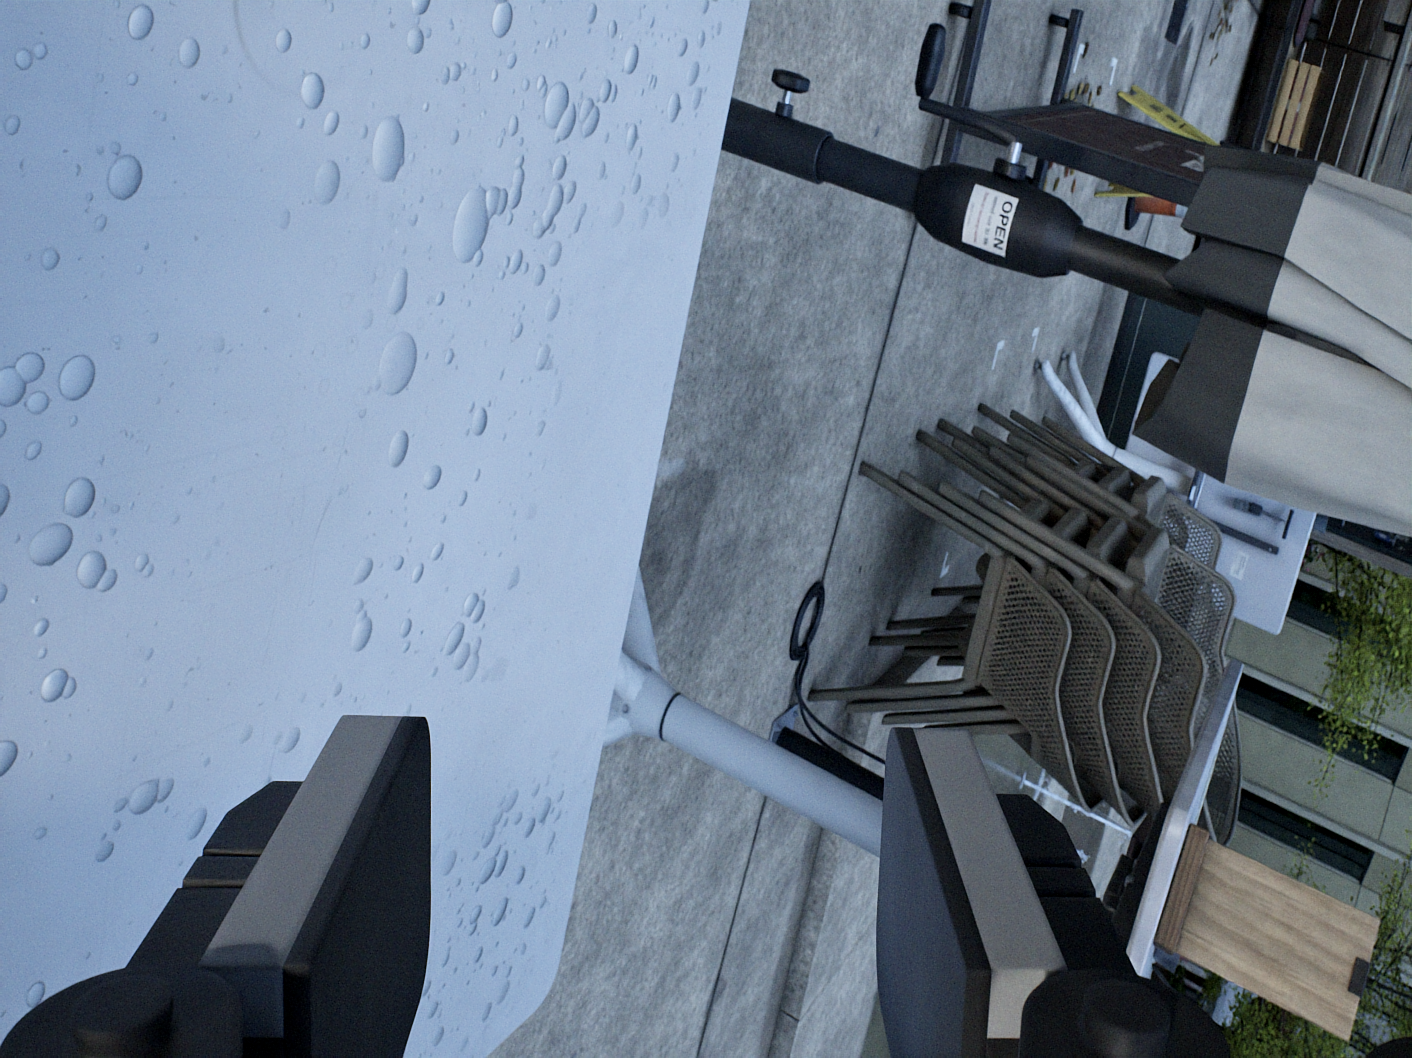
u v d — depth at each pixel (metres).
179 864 0.552
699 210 0.804
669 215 0.773
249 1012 0.082
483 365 0.649
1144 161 3.256
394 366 0.588
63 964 0.510
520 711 0.774
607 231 0.717
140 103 0.437
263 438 0.529
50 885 0.493
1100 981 0.081
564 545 0.768
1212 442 1.476
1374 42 8.536
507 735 0.768
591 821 2.706
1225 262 1.423
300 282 0.524
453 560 0.671
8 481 0.432
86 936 0.517
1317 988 1.465
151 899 0.543
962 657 4.071
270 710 0.577
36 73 0.402
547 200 0.659
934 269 3.754
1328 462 1.429
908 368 3.788
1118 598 3.414
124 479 0.473
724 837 3.466
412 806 0.112
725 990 3.836
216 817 0.565
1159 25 5.629
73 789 0.491
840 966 4.736
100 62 0.420
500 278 0.641
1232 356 1.440
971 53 3.266
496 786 0.773
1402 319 1.361
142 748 0.516
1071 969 0.094
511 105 0.613
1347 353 1.403
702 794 3.235
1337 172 1.487
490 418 0.666
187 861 0.556
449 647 0.688
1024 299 4.805
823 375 3.198
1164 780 3.374
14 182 0.406
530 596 0.749
